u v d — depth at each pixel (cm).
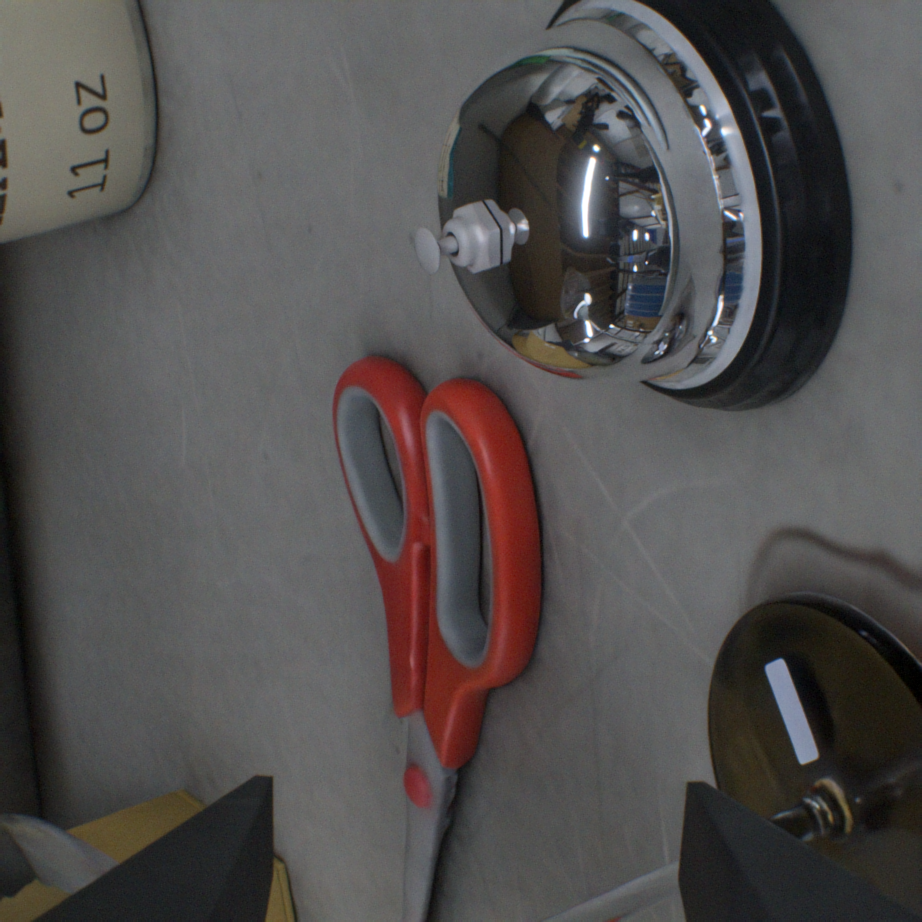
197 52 59.8
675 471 46.3
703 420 45.0
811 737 43.5
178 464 68.5
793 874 18.5
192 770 74.8
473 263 40.5
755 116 39.0
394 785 61.8
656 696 49.2
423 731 57.3
